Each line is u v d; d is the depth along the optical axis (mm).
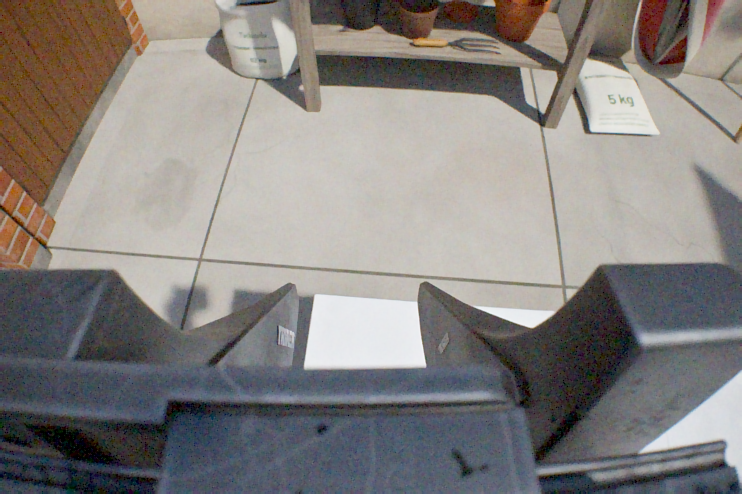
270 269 1363
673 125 1619
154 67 1849
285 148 1587
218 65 1827
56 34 1339
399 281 1333
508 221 1421
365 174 1522
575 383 51
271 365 118
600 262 1343
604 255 1354
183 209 1478
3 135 1182
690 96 1703
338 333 523
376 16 1500
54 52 1348
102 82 1647
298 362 1228
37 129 1328
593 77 1636
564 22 1692
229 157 1579
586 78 1643
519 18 1377
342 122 1638
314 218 1445
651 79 1748
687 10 1412
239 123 1655
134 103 1743
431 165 1533
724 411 457
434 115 1644
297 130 1626
